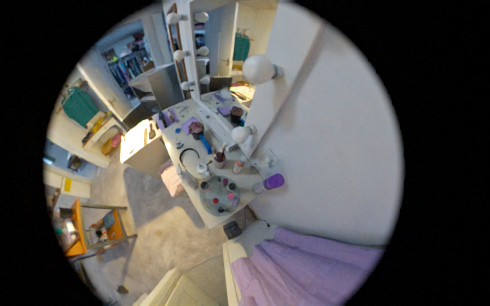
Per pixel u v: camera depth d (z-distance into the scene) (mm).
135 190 1170
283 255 309
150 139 638
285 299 104
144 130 680
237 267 419
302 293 90
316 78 101
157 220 1055
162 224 1044
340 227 173
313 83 115
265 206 768
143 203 1116
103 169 1222
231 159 609
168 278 579
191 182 417
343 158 136
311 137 205
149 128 690
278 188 485
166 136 657
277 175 333
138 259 758
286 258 287
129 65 1153
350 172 125
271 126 322
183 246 963
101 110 750
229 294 261
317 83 107
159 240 950
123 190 1139
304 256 221
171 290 457
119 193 1108
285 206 495
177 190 794
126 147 608
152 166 889
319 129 170
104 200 998
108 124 857
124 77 1337
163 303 261
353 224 119
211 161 596
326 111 129
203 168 557
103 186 1092
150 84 620
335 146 147
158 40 491
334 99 96
